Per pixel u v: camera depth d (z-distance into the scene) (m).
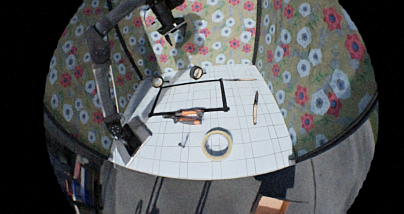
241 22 0.396
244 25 0.409
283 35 0.250
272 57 0.376
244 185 0.825
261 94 0.451
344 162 0.487
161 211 0.683
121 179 0.866
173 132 0.383
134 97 0.551
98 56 0.125
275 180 0.790
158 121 0.421
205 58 0.589
